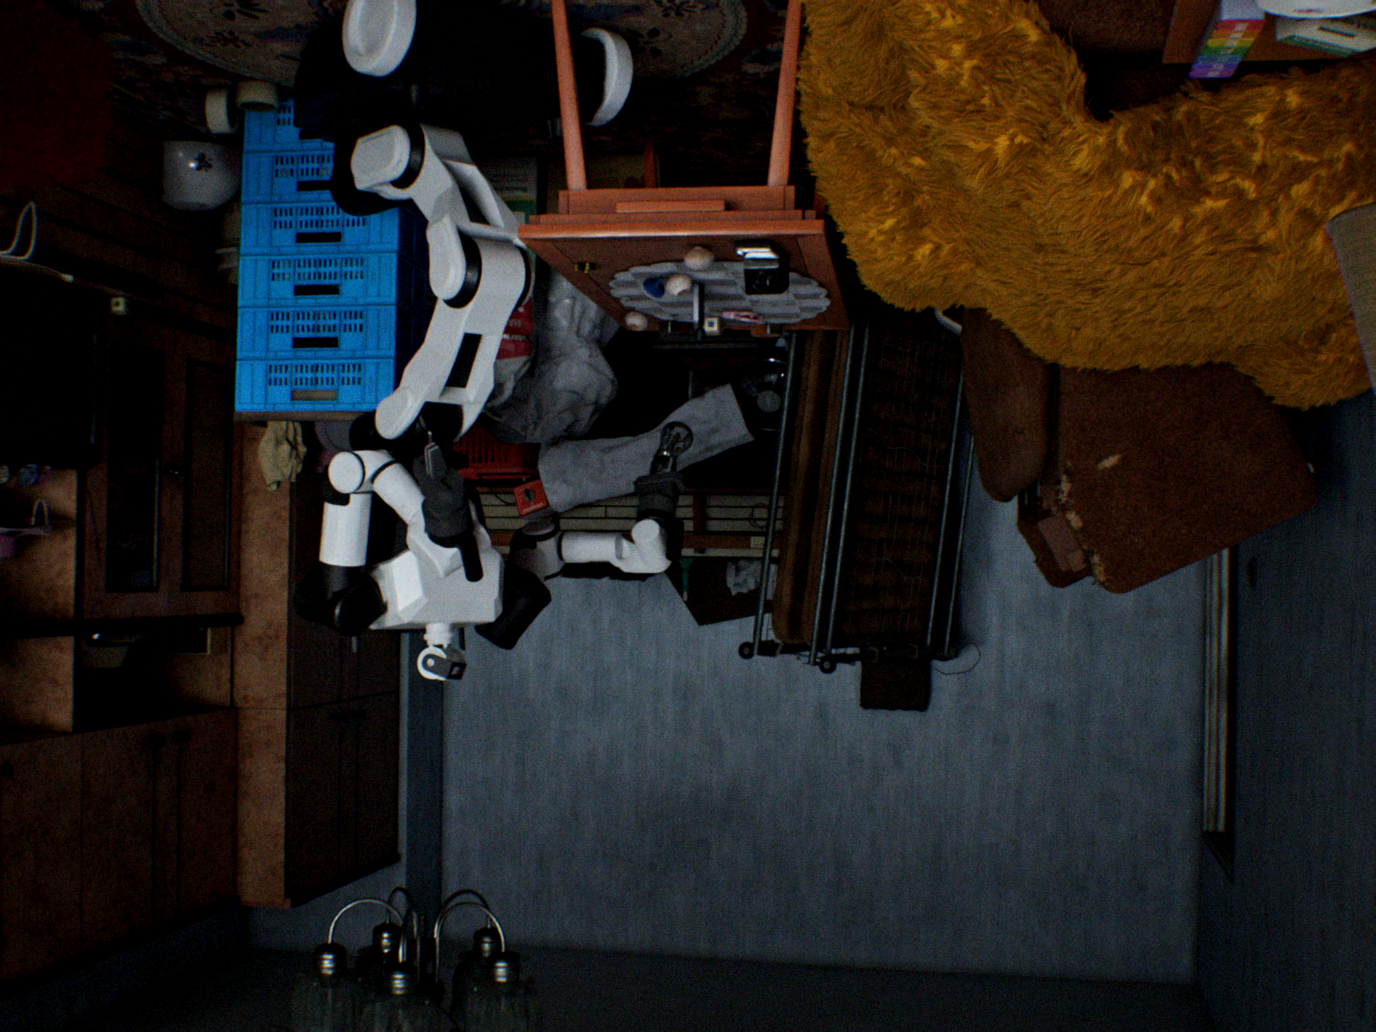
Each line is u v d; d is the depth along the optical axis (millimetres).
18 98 3010
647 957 6159
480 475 5489
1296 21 1576
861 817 6048
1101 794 5861
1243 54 1645
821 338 4756
